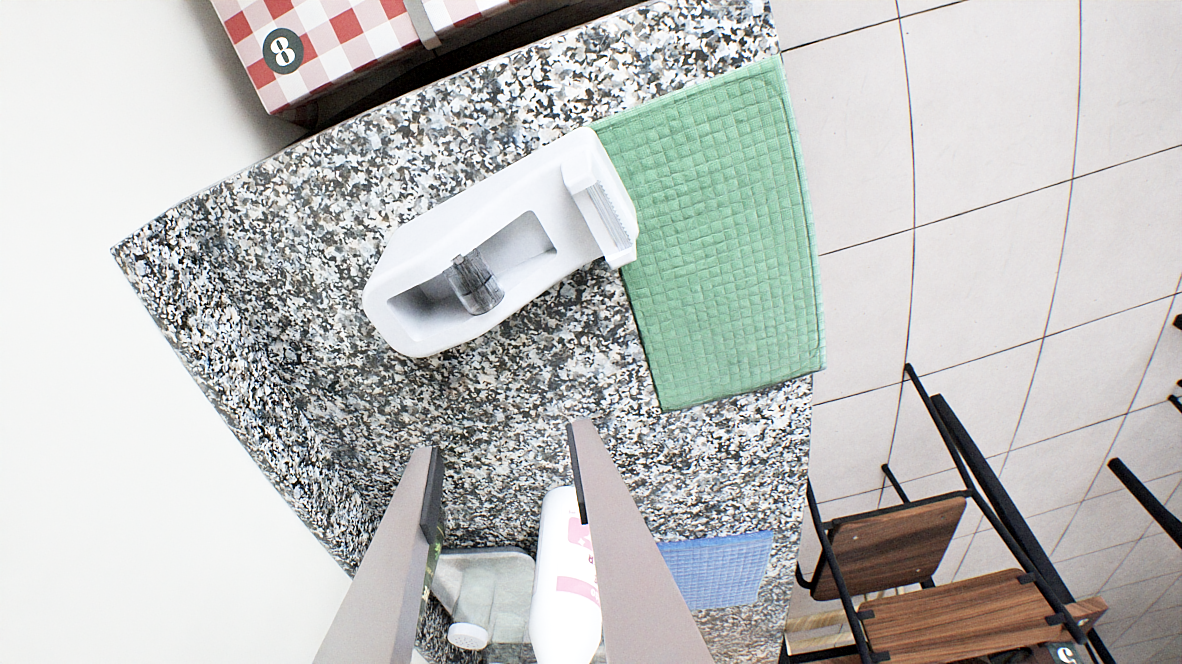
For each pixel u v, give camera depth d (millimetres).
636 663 75
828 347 1148
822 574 968
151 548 332
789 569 424
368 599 111
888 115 850
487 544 526
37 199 325
